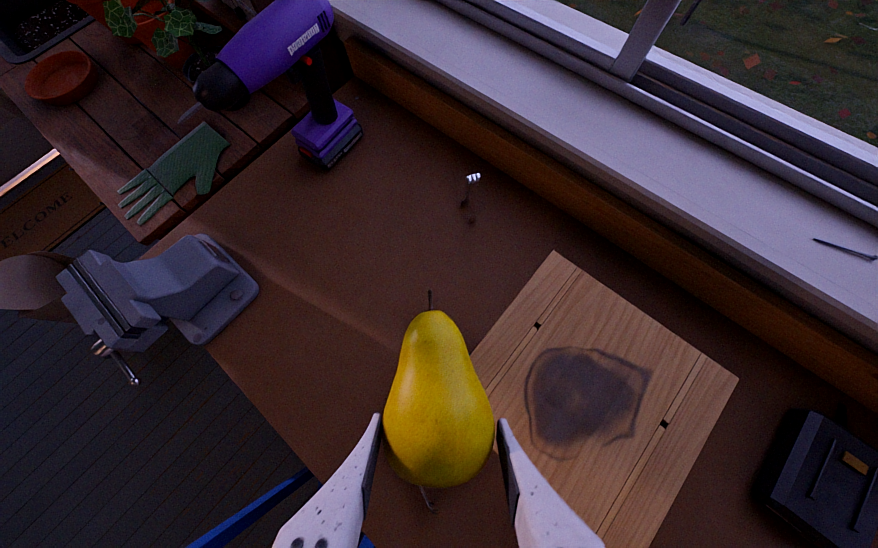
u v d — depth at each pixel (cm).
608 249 51.7
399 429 16.2
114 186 63.6
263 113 68.0
